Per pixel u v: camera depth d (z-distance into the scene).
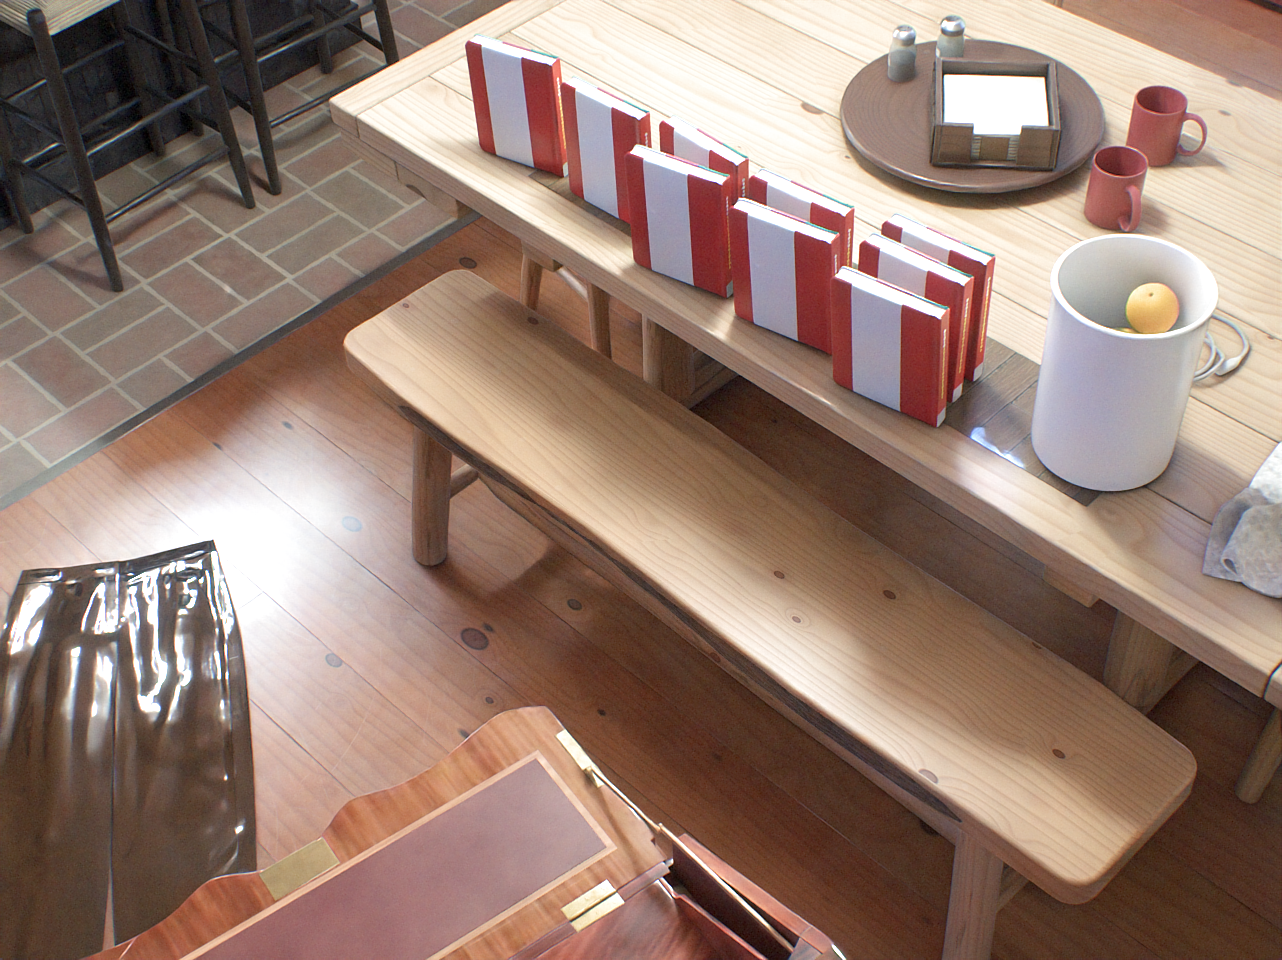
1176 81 2.927
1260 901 2.709
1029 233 2.660
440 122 2.922
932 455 2.340
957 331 2.315
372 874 1.912
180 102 3.755
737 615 2.556
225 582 3.232
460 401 2.895
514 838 1.937
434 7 4.622
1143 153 2.753
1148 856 2.771
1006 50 2.942
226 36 3.868
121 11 3.887
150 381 3.637
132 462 3.473
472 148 2.867
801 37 3.062
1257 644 2.100
